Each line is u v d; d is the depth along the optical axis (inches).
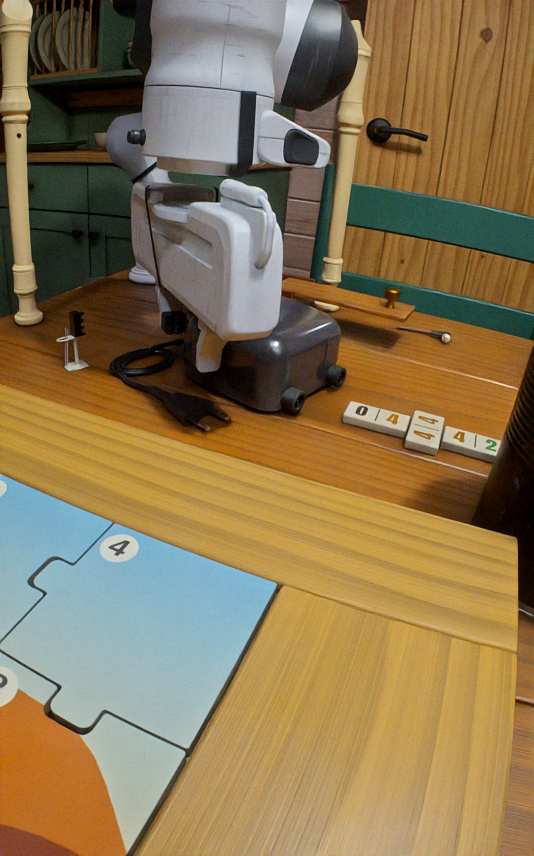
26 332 19.38
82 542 7.63
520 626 8.89
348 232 53.06
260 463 13.07
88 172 55.54
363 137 47.89
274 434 14.29
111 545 7.65
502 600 7.14
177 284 14.09
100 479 9.02
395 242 52.64
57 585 6.84
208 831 4.21
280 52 13.34
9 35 14.19
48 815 4.11
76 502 8.44
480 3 38.79
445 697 5.72
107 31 54.80
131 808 4.34
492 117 44.29
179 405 14.43
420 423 14.80
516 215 25.62
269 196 59.41
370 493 12.31
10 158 16.62
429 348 20.93
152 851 3.96
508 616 6.87
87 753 4.80
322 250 29.91
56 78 59.27
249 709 5.51
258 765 4.91
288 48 13.30
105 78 58.11
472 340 22.34
